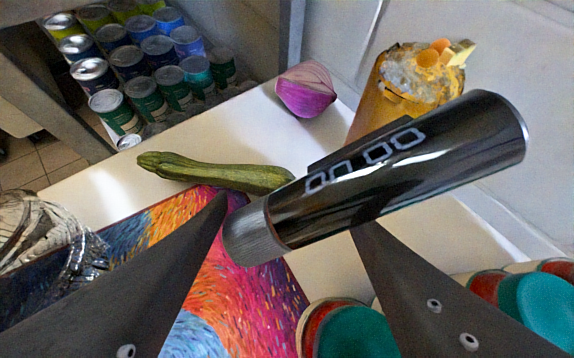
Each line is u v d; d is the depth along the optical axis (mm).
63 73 1562
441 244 249
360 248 85
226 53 626
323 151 299
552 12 213
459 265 239
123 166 275
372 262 73
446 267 238
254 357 193
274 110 329
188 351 193
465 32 268
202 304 210
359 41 382
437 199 274
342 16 382
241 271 224
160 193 261
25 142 1290
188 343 196
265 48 613
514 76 255
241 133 307
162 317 54
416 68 162
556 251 320
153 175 271
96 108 514
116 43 626
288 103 291
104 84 572
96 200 254
